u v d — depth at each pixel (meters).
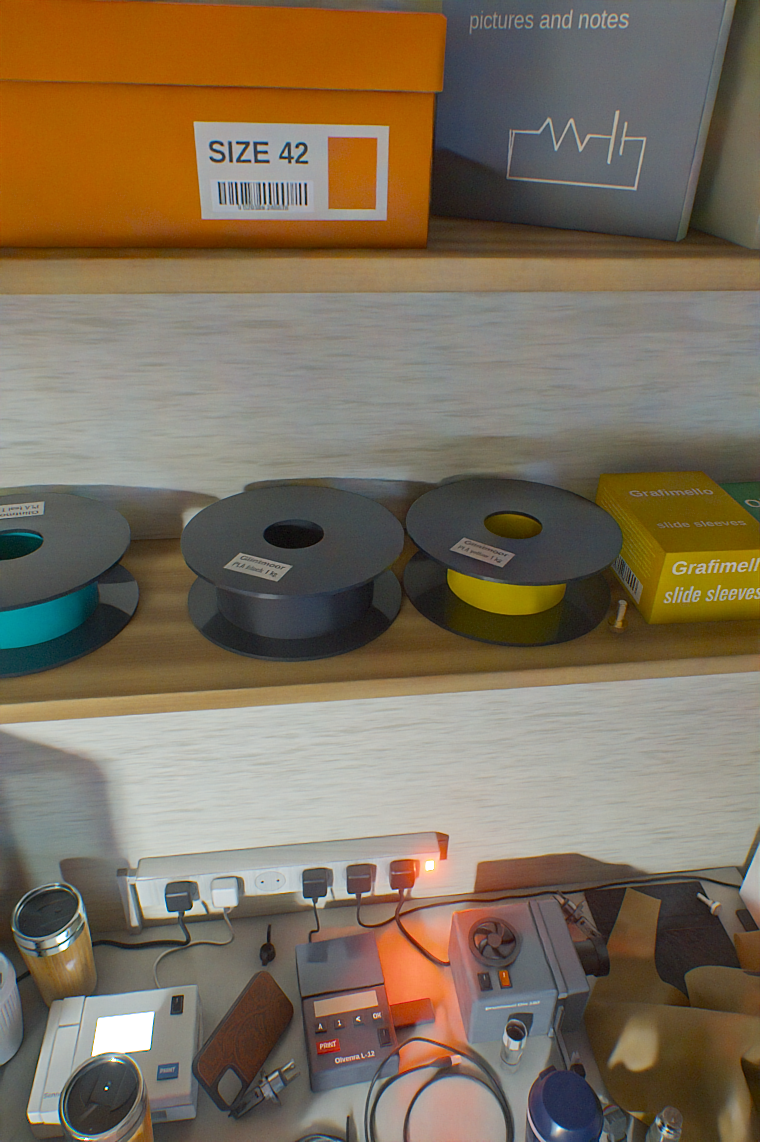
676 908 1.184
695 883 1.222
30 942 0.934
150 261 0.448
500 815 1.119
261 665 0.644
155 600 0.720
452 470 0.822
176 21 0.412
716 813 1.181
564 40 0.519
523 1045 0.954
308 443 0.785
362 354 0.745
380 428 0.787
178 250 0.468
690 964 1.108
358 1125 0.931
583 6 0.505
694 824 1.188
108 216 0.459
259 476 0.797
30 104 0.426
